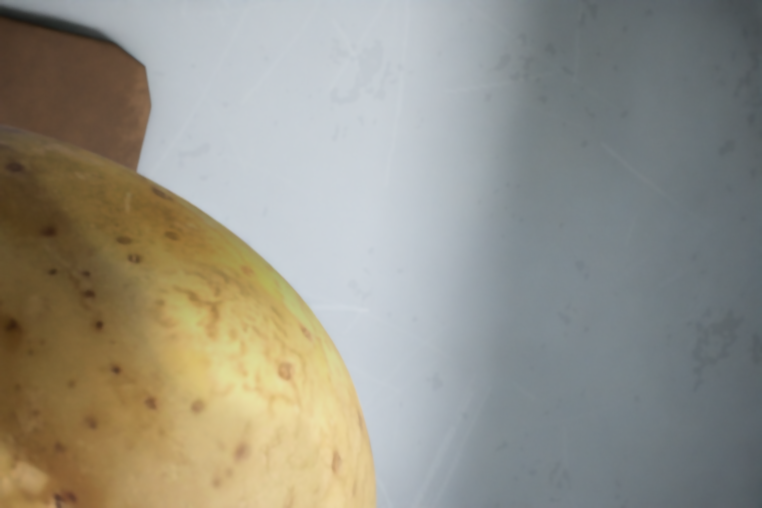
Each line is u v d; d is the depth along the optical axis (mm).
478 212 351
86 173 138
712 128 371
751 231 379
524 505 367
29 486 122
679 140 368
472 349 356
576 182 359
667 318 374
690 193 371
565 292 363
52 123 309
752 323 384
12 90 305
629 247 367
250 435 131
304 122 332
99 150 313
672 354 376
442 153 346
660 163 367
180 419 128
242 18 324
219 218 329
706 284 377
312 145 334
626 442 375
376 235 343
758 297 383
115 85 312
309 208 336
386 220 343
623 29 358
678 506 384
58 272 128
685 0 363
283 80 329
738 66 371
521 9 347
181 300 132
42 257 129
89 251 131
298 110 332
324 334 147
